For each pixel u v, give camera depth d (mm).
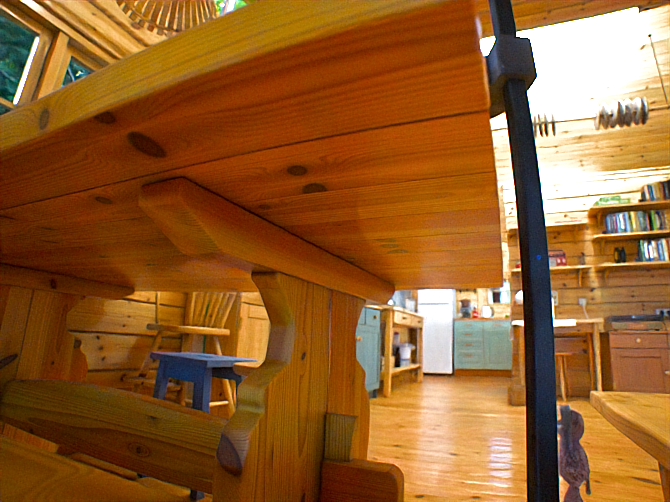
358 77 206
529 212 620
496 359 5490
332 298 650
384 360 3752
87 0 1583
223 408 1785
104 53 1649
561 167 4896
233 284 1099
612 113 3328
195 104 234
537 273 593
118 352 1640
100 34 1609
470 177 327
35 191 394
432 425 2318
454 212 418
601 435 1941
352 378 705
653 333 2937
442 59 188
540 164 4937
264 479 432
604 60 3649
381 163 310
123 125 258
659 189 3376
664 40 3375
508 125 693
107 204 432
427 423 2379
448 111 233
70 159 313
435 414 2684
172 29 1301
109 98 241
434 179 335
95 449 755
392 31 171
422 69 196
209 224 375
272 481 446
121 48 1713
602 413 668
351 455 563
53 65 1441
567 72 3847
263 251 458
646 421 486
